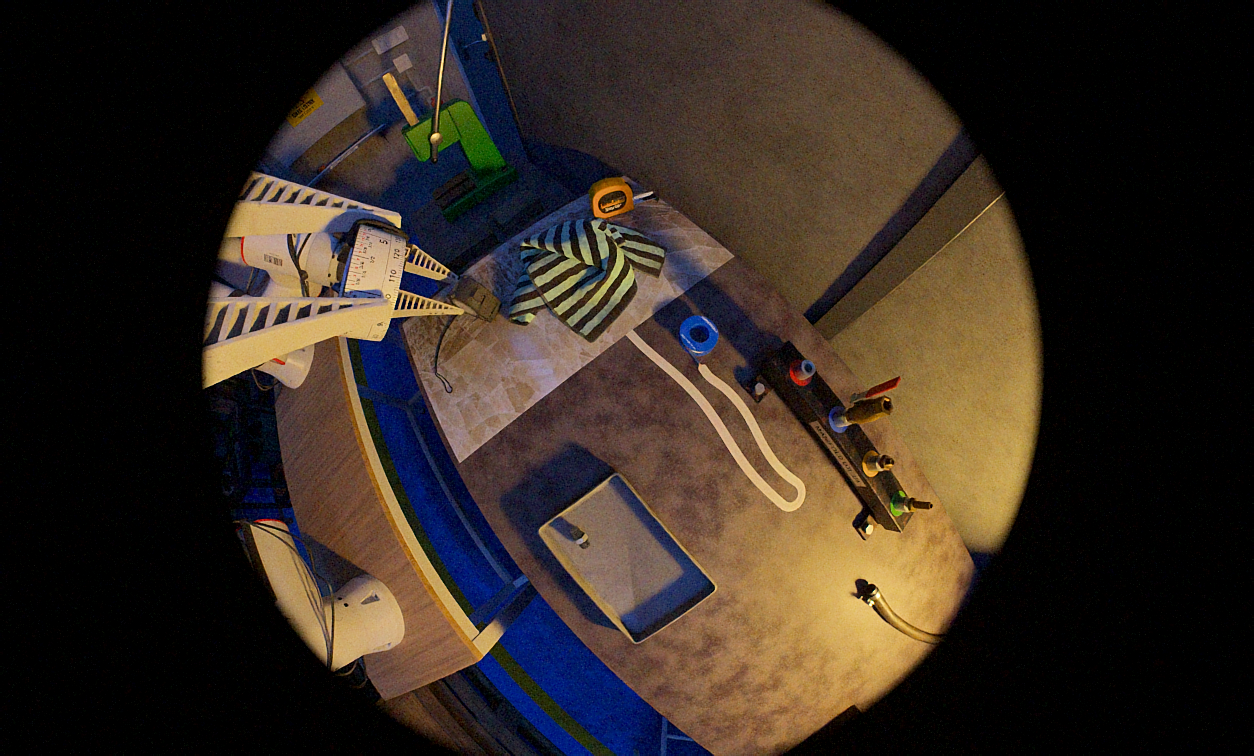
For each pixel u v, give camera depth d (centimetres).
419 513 110.6
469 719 62.4
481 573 101.2
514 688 80.0
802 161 25.4
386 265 10.5
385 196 133.7
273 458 105.8
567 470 35.1
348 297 9.3
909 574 25.0
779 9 12.8
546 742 66.3
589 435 36.4
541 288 40.0
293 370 42.9
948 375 22.8
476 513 110.6
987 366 17.2
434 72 92.8
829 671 21.8
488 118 144.6
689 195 47.3
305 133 63.1
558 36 34.4
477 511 110.9
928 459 30.7
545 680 82.2
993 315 14.7
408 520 109.3
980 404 19.4
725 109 27.8
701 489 33.3
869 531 27.6
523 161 77.7
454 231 68.7
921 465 32.6
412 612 30.3
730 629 26.6
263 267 18.7
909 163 15.2
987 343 16.4
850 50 11.8
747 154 31.1
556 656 87.1
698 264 43.5
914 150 13.9
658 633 27.2
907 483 30.0
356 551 33.5
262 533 19.3
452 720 56.5
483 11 38.0
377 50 62.3
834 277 33.0
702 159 38.2
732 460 34.2
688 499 33.1
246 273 27.5
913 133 13.0
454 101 46.3
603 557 30.9
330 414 42.6
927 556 25.3
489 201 71.6
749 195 36.4
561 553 31.0
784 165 27.9
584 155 64.7
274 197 7.2
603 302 41.7
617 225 45.5
